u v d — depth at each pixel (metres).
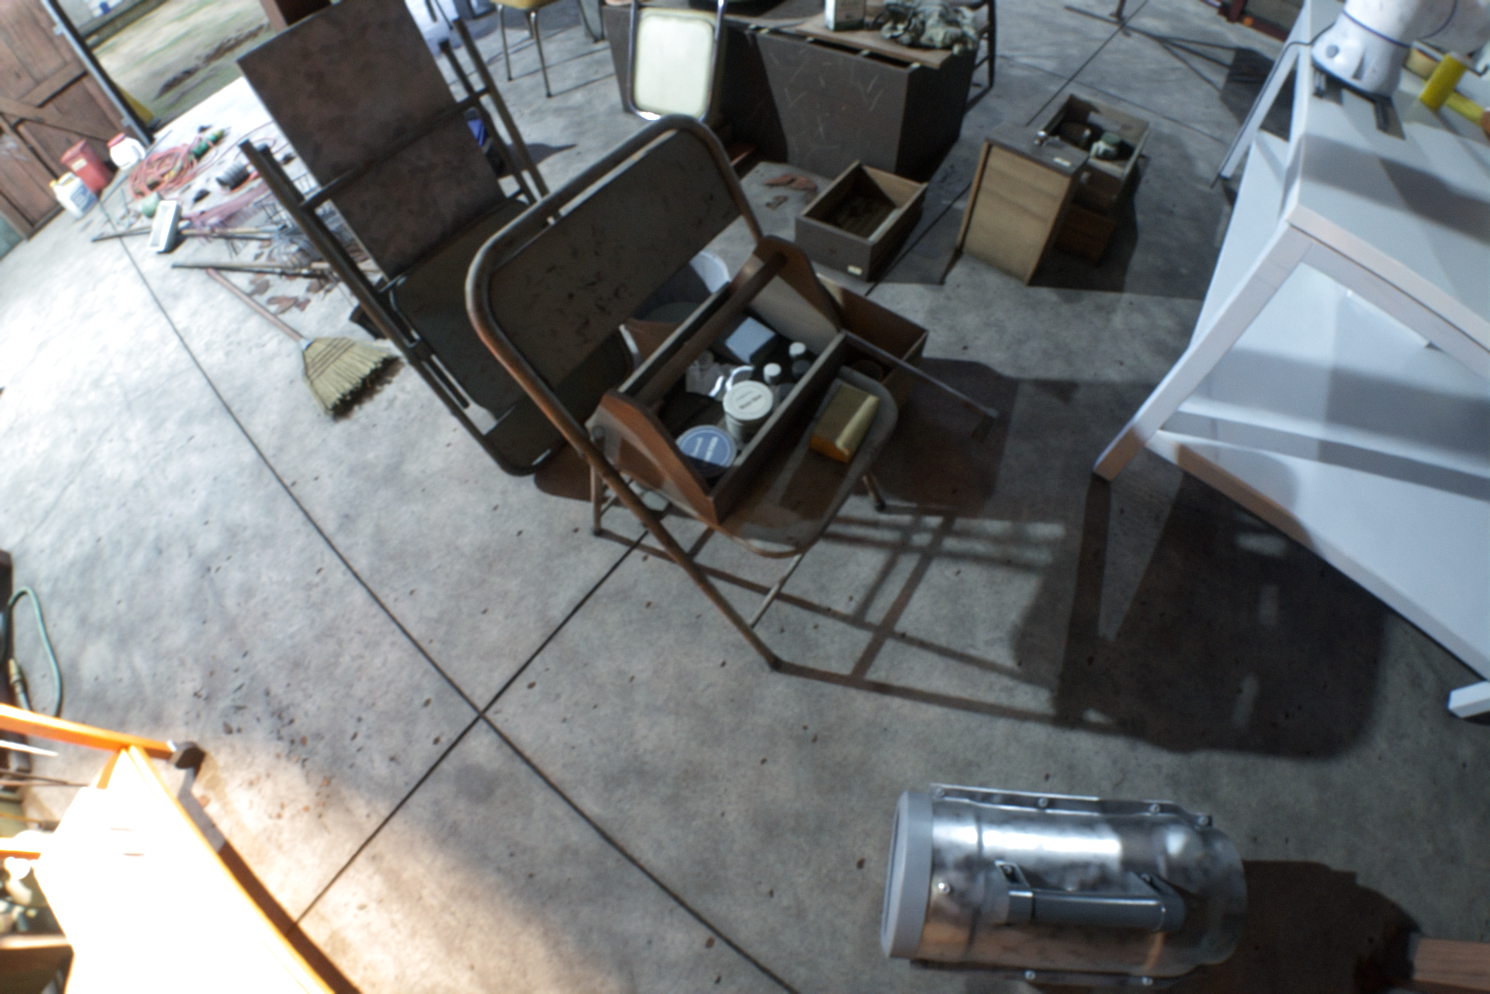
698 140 0.743
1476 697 0.837
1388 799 0.859
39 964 0.637
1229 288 1.254
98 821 0.722
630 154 0.672
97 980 0.588
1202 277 1.598
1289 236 0.657
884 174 1.711
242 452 1.502
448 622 1.219
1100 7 2.791
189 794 1.039
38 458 1.596
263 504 1.406
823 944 0.888
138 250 2.211
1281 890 0.823
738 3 1.754
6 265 2.514
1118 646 1.096
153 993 0.591
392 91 0.853
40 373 1.851
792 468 0.829
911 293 1.604
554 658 1.168
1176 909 0.515
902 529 1.258
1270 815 0.895
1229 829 0.897
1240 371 1.127
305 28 0.702
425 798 1.040
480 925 0.924
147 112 3.003
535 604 1.228
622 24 1.868
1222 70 2.396
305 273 1.891
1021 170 1.360
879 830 0.975
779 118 1.821
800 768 1.039
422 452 1.447
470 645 1.191
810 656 1.139
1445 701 0.922
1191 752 0.978
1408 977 0.636
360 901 0.942
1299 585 1.111
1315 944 0.759
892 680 1.105
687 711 1.103
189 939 0.657
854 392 0.842
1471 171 0.696
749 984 0.863
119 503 1.453
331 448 1.478
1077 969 0.625
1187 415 1.079
